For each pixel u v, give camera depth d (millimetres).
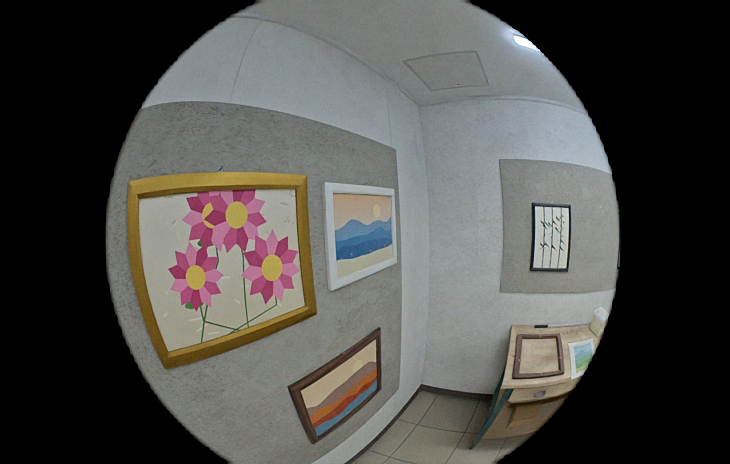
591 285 874
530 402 940
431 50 816
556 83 594
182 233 402
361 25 635
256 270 583
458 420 1301
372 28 661
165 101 281
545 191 1117
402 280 1340
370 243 1024
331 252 814
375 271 1049
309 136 727
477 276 1502
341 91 856
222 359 473
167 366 299
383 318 1158
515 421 777
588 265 906
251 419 498
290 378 668
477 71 928
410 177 1404
